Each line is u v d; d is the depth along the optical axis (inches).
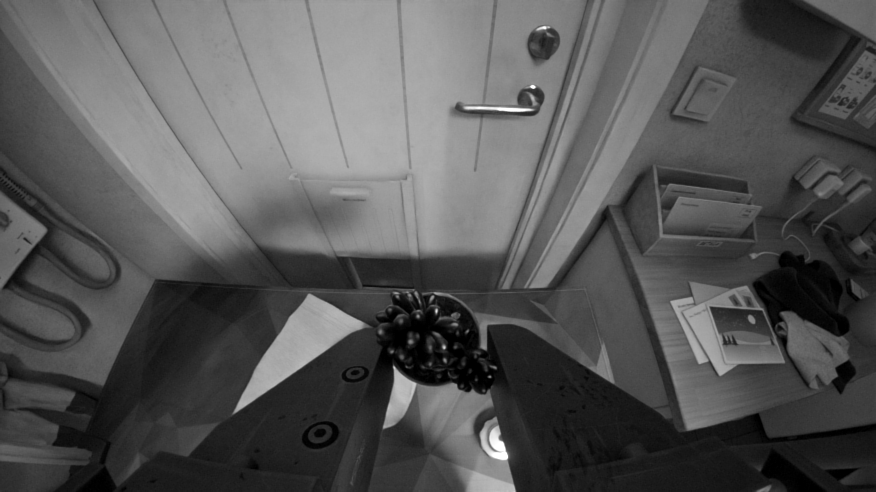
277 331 15.83
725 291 16.24
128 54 15.11
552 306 17.53
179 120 20.27
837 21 6.95
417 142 22.90
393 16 15.27
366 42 16.52
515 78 18.31
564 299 17.84
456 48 16.85
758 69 11.73
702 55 11.87
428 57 17.37
